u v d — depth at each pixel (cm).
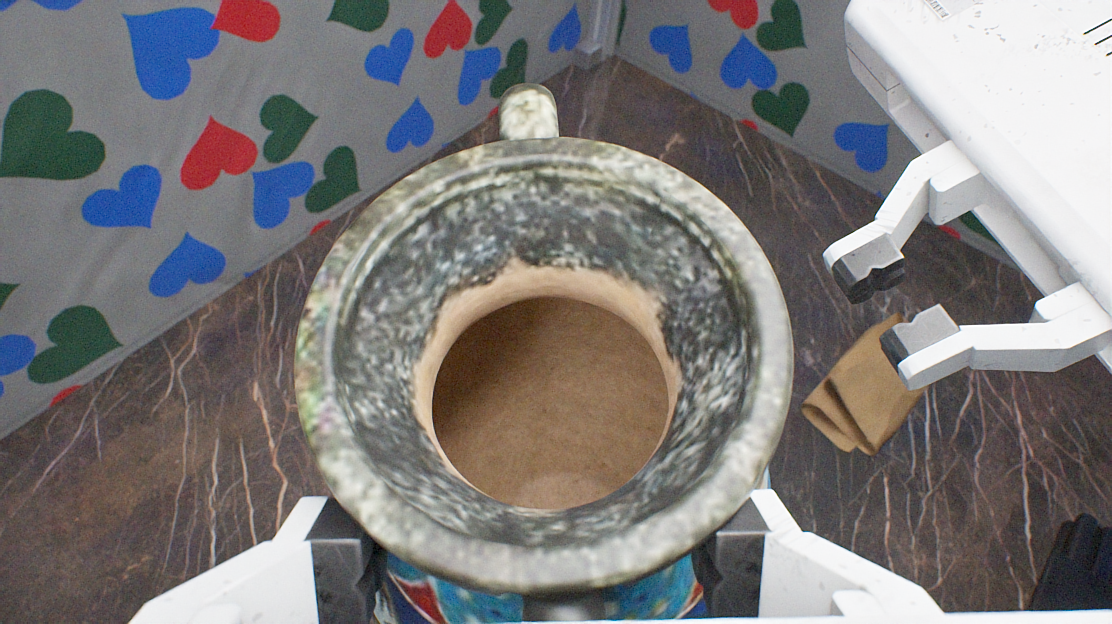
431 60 70.6
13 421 55.6
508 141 14.7
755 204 79.2
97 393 58.7
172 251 58.5
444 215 14.8
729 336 13.6
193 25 48.9
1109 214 16.7
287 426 58.3
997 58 19.4
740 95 85.8
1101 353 18.2
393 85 68.3
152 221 55.3
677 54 88.2
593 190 15.0
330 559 11.3
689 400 14.2
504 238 15.7
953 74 19.8
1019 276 75.8
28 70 42.3
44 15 41.4
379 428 13.1
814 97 79.6
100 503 53.3
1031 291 74.6
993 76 19.2
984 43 19.7
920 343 18.4
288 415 58.9
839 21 72.5
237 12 51.0
